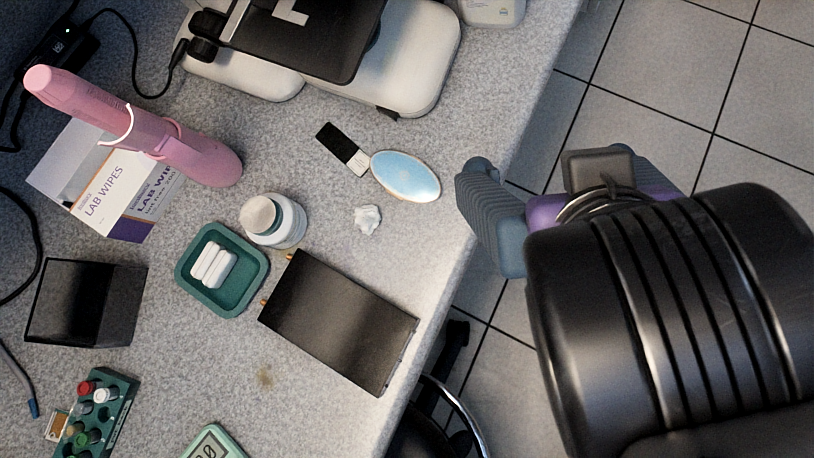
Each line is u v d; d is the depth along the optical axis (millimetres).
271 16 705
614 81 1746
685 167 1646
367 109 847
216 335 767
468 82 845
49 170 783
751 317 196
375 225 780
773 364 192
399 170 797
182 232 816
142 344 773
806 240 206
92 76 909
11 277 820
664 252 213
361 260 780
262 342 759
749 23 1765
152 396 751
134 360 768
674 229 220
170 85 891
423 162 814
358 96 815
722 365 193
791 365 192
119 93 895
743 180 1619
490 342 1551
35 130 889
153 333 776
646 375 198
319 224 801
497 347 1546
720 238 213
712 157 1647
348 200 807
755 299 199
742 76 1713
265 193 763
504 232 388
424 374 1312
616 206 303
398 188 790
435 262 770
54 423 750
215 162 755
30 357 782
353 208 803
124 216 760
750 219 216
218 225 798
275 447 718
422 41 815
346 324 731
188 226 818
